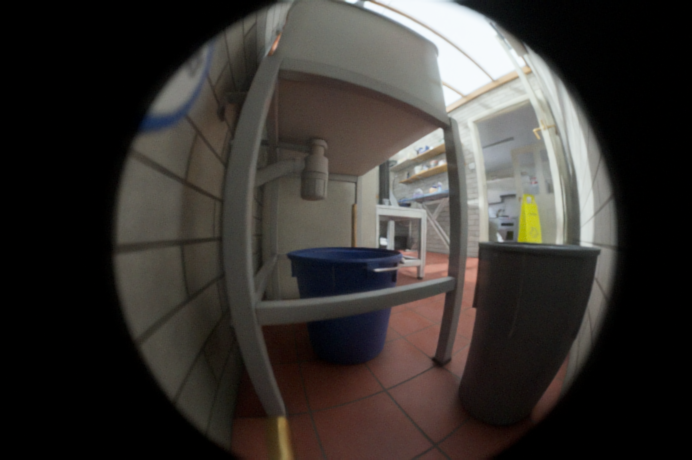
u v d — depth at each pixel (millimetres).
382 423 183
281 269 722
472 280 1029
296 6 135
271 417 56
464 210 308
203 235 199
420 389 256
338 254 559
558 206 553
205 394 105
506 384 134
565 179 915
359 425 180
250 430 128
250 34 134
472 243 2112
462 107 1958
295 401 217
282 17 211
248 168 153
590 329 109
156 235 90
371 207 903
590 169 164
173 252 120
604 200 106
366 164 633
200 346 141
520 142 2724
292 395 231
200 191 179
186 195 142
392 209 1007
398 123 354
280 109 279
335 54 184
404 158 3144
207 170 190
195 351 125
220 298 248
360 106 296
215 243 246
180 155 113
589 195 221
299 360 342
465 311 596
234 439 99
